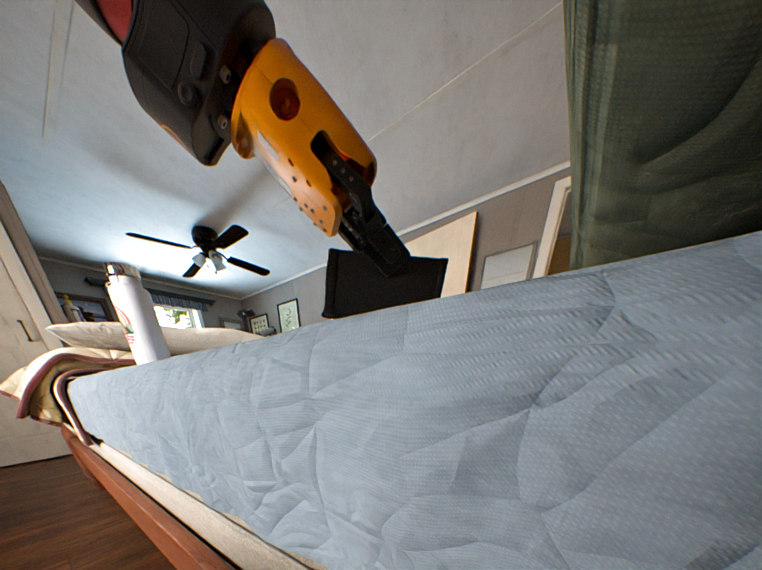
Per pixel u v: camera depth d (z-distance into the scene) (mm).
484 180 1777
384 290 275
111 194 1761
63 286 2685
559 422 57
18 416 634
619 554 57
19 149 1404
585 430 55
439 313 78
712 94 56
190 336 792
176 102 180
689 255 52
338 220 233
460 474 74
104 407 395
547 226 1791
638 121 64
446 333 70
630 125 66
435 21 963
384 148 1493
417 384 73
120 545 754
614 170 79
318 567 197
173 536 337
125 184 1679
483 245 2047
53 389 679
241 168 1591
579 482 58
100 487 1151
